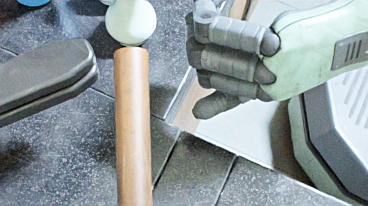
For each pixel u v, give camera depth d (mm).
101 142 457
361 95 1142
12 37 497
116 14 461
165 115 472
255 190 446
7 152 449
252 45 346
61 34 501
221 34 354
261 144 1356
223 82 391
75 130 461
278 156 1345
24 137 455
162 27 511
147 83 293
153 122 468
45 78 343
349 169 1102
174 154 456
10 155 448
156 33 507
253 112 1394
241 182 448
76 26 506
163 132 464
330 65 368
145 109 286
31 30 502
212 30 356
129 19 459
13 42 495
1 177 439
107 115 468
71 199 434
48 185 438
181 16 517
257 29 344
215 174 450
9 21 505
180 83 486
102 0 506
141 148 277
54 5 515
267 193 446
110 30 477
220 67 373
